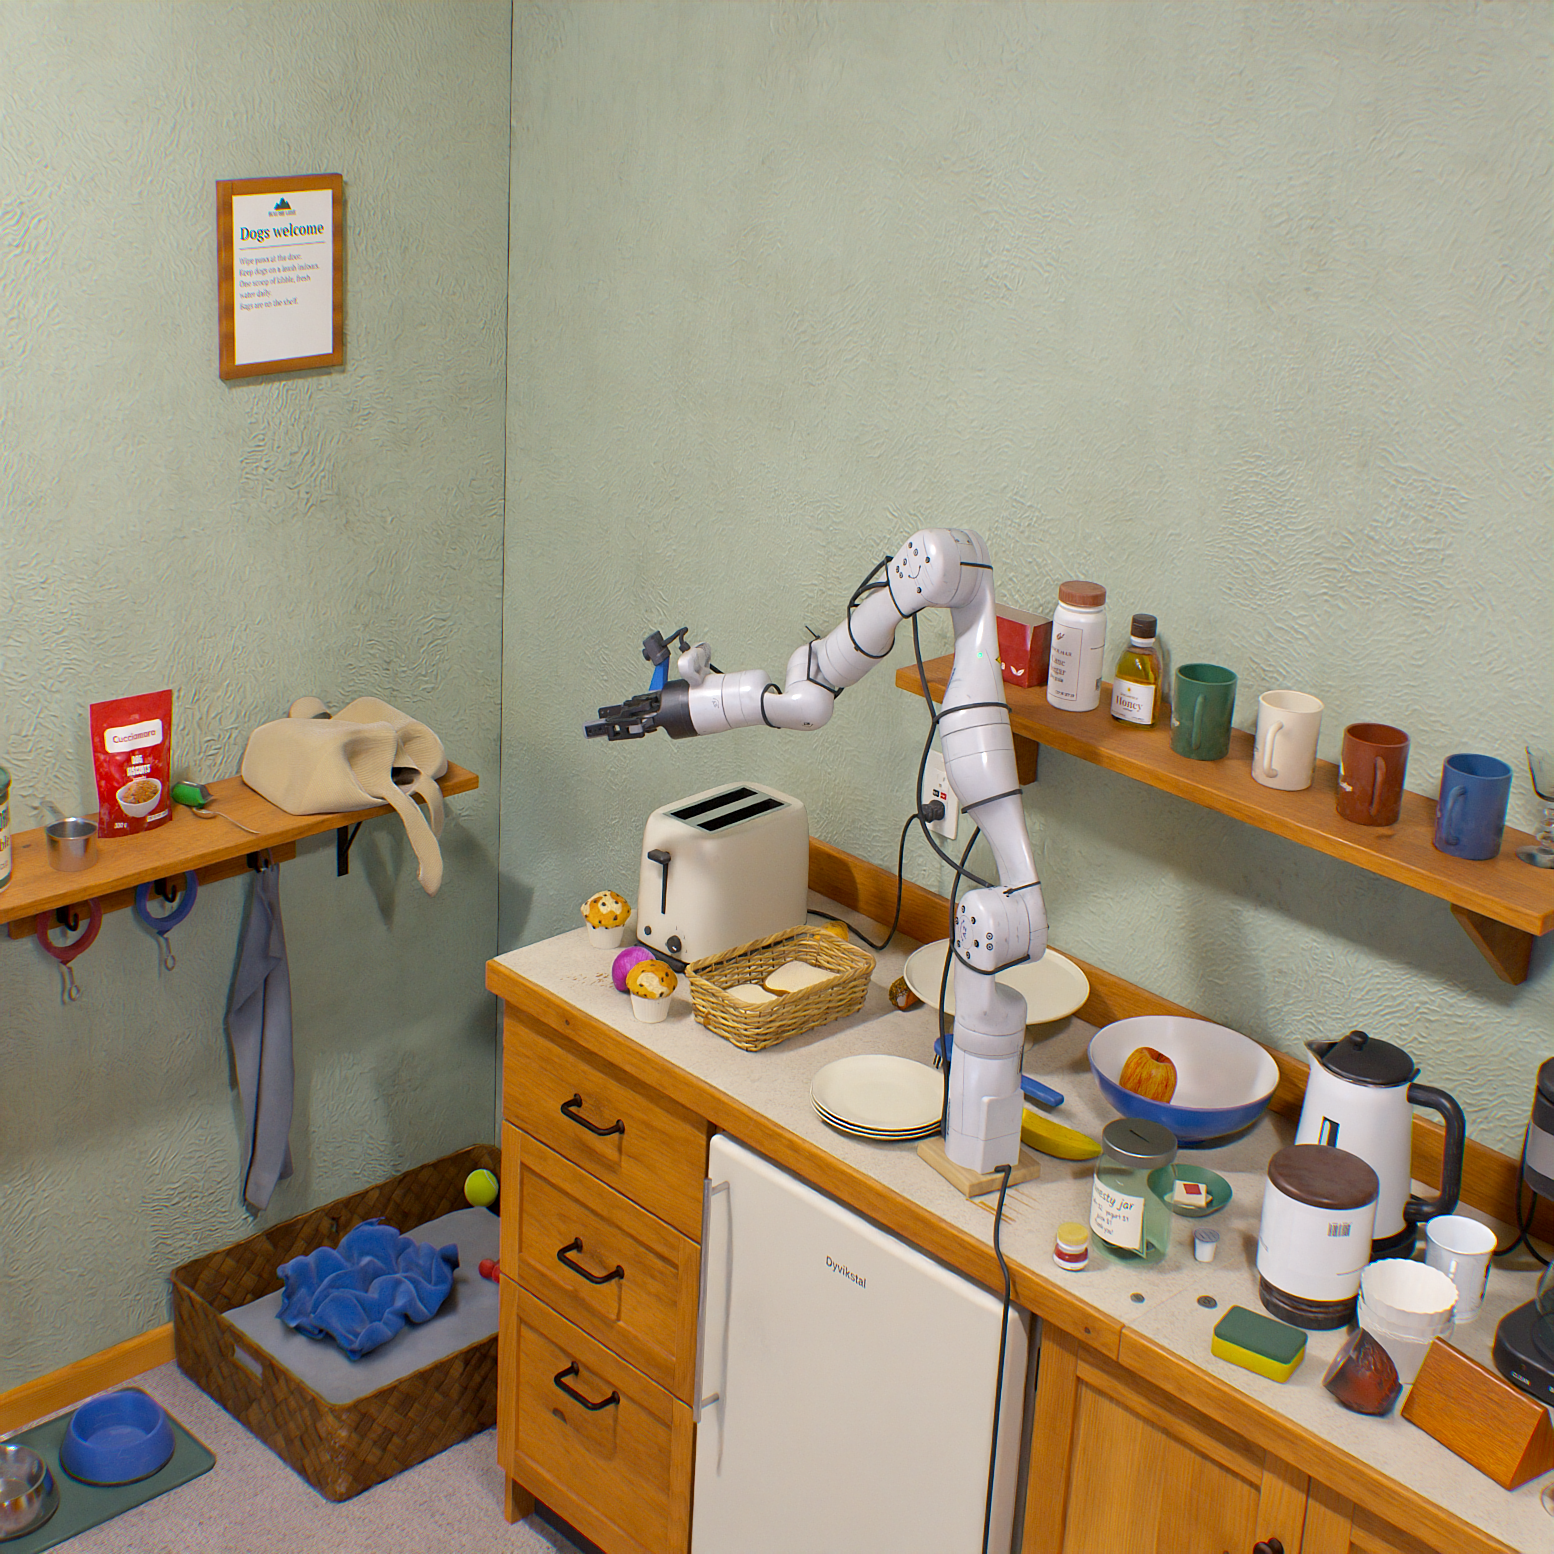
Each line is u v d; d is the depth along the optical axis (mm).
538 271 4216
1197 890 3422
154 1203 4233
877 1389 3186
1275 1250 2874
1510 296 2919
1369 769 2990
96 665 3885
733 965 3561
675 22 3864
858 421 3731
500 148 4198
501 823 4585
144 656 3944
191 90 3751
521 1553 3912
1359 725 3048
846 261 3690
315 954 4351
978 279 3510
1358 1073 2973
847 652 3251
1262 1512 2786
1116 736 3257
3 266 3603
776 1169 3272
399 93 4023
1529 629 2980
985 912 3031
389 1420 4021
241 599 4050
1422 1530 2598
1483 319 2950
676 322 3987
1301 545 3195
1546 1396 2761
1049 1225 3061
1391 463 3076
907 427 3660
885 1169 3163
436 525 4305
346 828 4322
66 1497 3964
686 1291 3488
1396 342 3040
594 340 4143
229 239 3841
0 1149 3982
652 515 4115
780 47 3709
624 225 4037
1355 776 3002
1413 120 2969
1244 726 3313
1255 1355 2785
